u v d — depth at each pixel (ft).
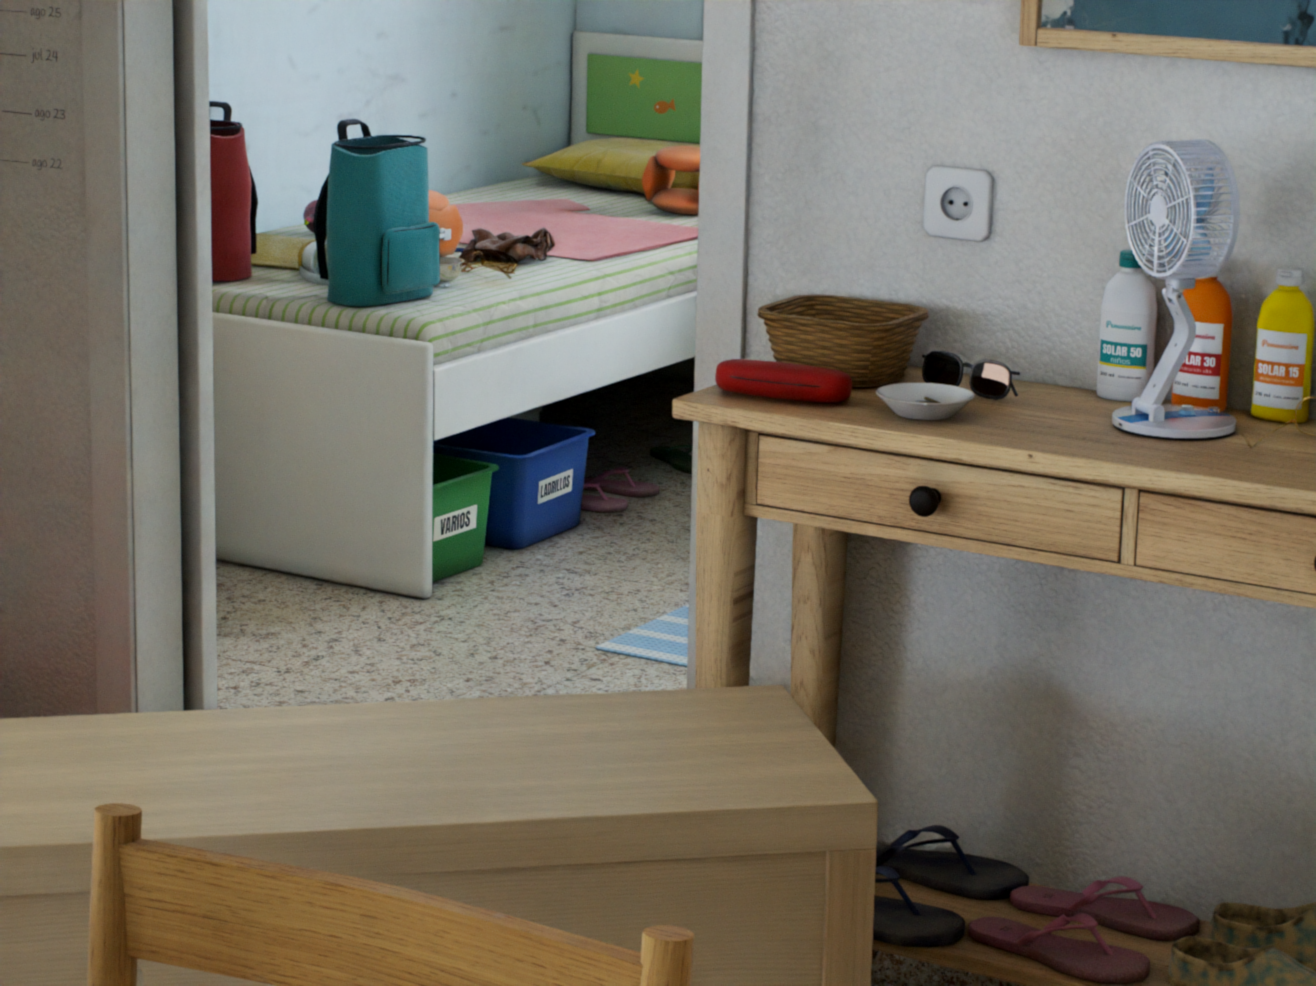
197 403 14.523
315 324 18.345
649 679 16.809
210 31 20.507
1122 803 12.025
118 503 14.294
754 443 11.401
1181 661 11.779
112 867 5.812
